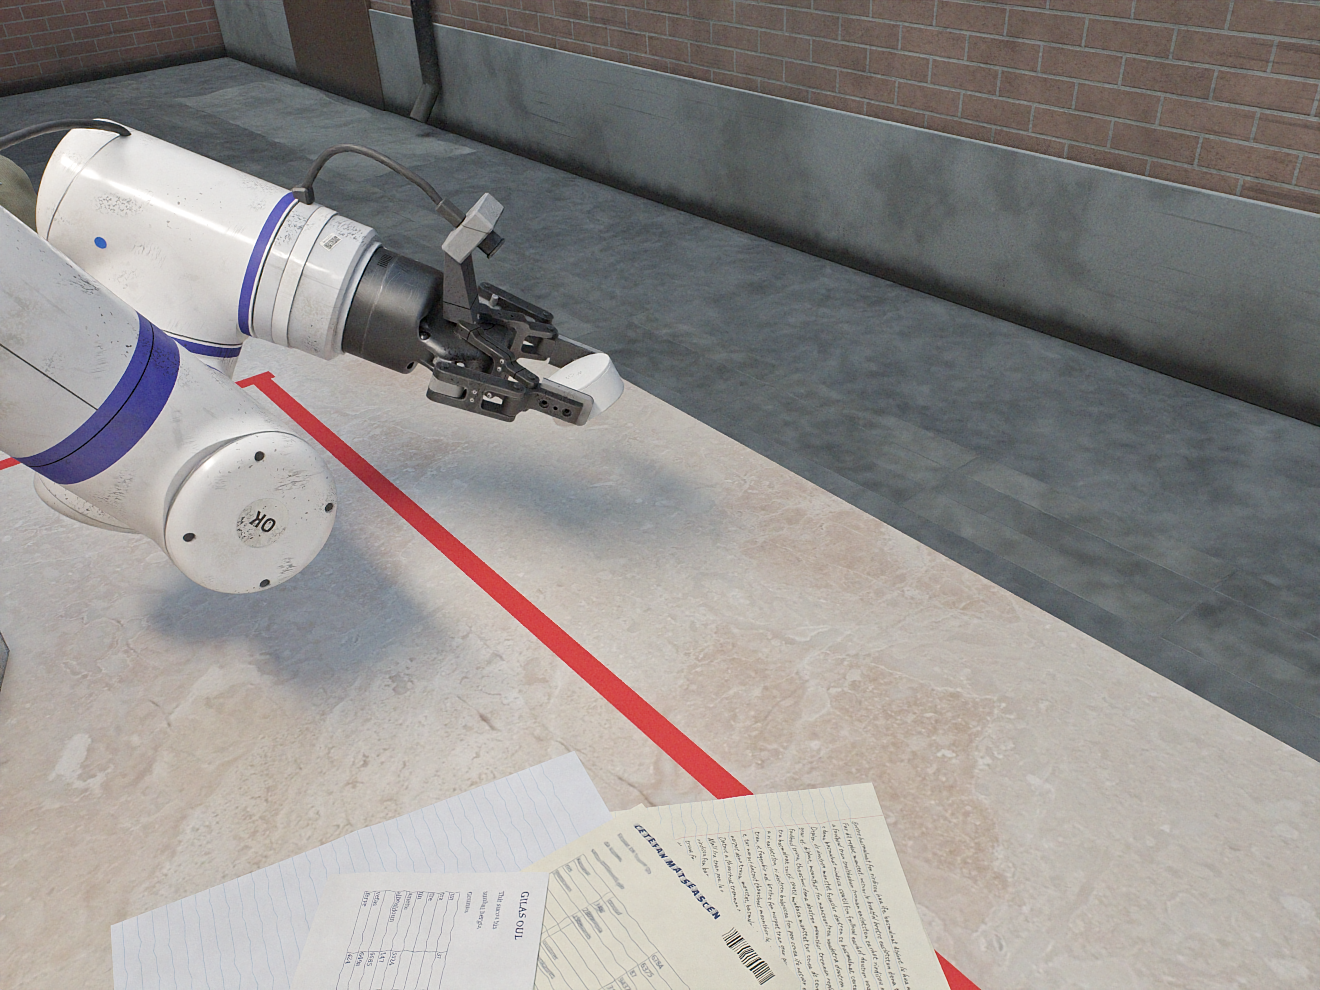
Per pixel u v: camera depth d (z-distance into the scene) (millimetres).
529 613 819
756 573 848
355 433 1063
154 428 560
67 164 663
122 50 6544
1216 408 2667
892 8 3049
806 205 3566
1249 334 2614
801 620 798
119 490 570
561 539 898
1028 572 2161
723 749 696
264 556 621
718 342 3103
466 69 4830
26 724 744
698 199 3967
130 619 835
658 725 716
